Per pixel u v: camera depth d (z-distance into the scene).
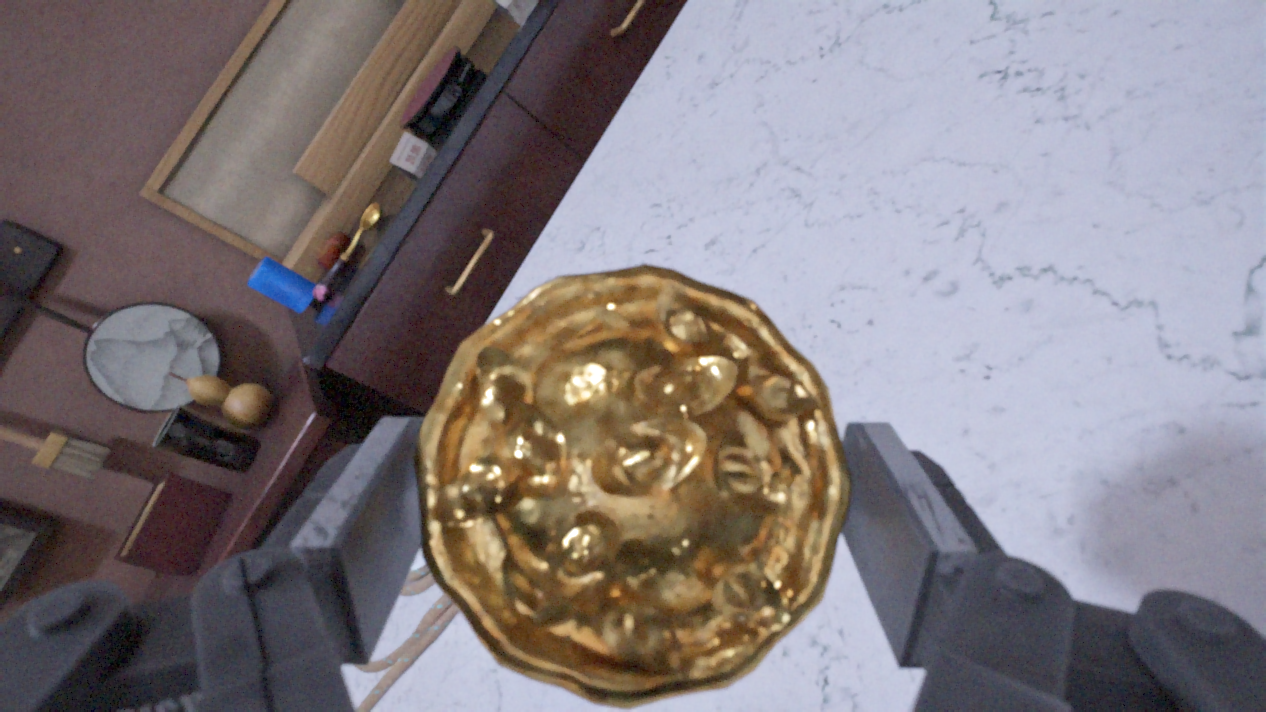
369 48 1.144
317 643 0.069
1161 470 0.247
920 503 0.094
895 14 0.503
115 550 1.146
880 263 0.395
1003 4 0.425
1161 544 0.237
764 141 0.548
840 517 0.112
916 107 0.438
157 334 1.057
